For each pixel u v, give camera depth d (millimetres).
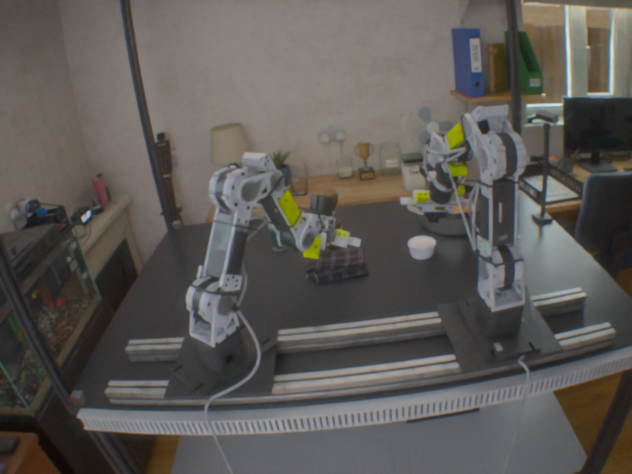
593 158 2092
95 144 2134
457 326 935
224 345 872
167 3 1861
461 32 1818
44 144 1726
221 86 2054
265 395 862
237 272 880
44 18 1677
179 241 1639
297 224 1020
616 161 2154
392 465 1309
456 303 1010
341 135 2151
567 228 2151
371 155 2232
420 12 1933
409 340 987
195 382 857
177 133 2140
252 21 1929
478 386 826
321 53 2009
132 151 2165
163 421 835
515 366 838
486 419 1413
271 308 1174
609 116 1943
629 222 1670
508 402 1461
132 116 2087
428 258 1305
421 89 2097
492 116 772
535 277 1130
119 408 868
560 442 1238
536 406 1411
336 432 1474
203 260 1473
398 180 2044
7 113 1437
